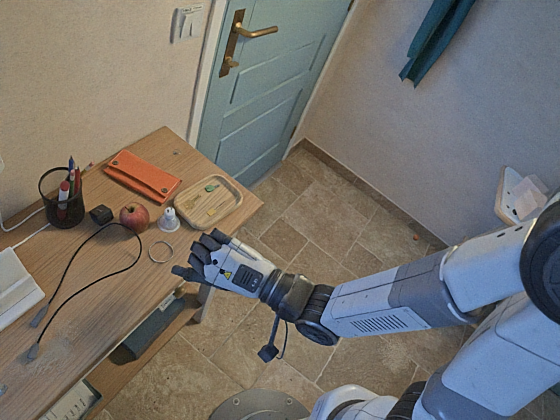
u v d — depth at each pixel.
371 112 1.916
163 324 1.097
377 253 1.963
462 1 1.281
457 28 1.353
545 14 1.201
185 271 0.532
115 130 0.749
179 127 0.976
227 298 1.527
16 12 0.404
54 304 0.544
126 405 1.133
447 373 0.333
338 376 1.453
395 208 2.163
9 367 0.463
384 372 1.525
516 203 1.283
